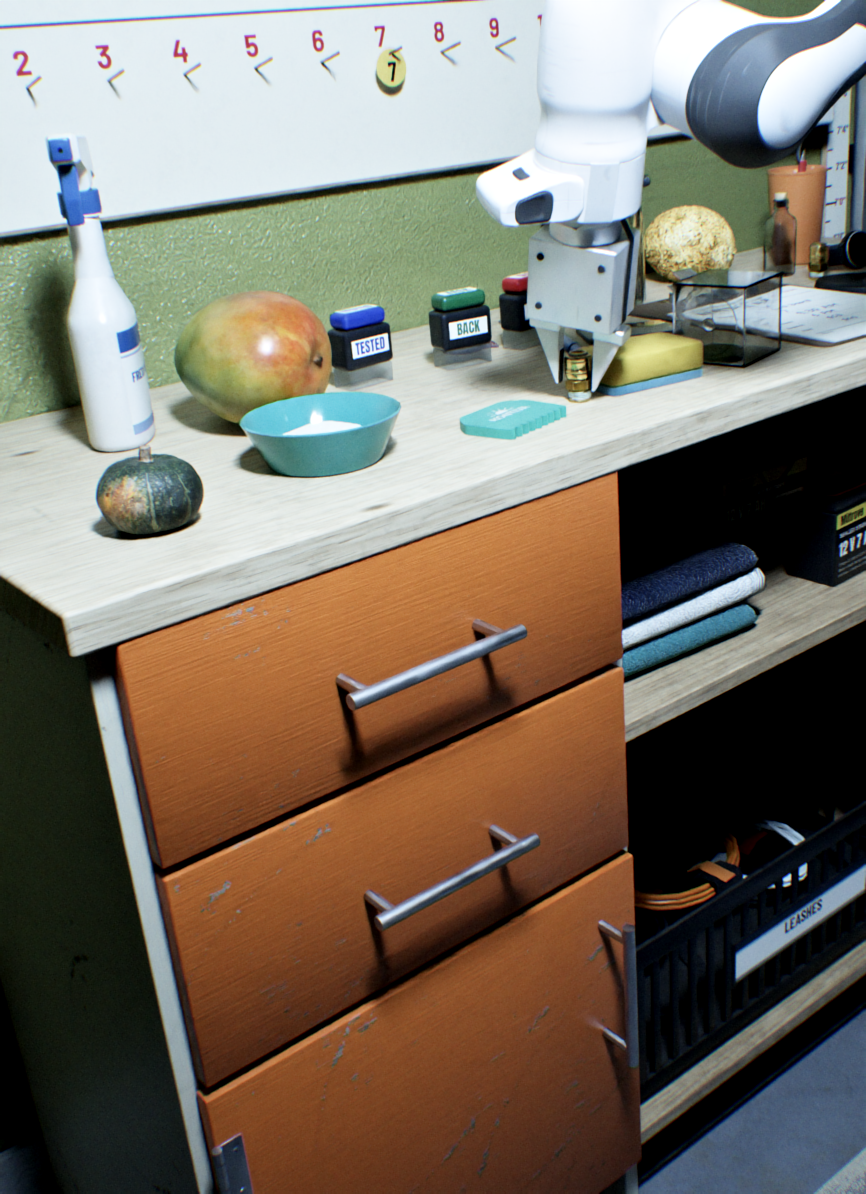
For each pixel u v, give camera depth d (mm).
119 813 871
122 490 882
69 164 1024
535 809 1108
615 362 1144
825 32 922
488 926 1128
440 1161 1152
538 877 1135
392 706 975
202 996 934
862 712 2115
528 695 1065
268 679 896
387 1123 1094
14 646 945
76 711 873
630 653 1269
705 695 1264
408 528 936
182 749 867
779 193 1605
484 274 1574
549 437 1054
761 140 933
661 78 976
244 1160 999
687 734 2030
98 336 1073
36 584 836
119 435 1107
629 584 1256
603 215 1008
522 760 1081
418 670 928
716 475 1551
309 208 1400
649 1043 1491
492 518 987
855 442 1939
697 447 1862
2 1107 1460
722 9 957
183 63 1256
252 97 1310
